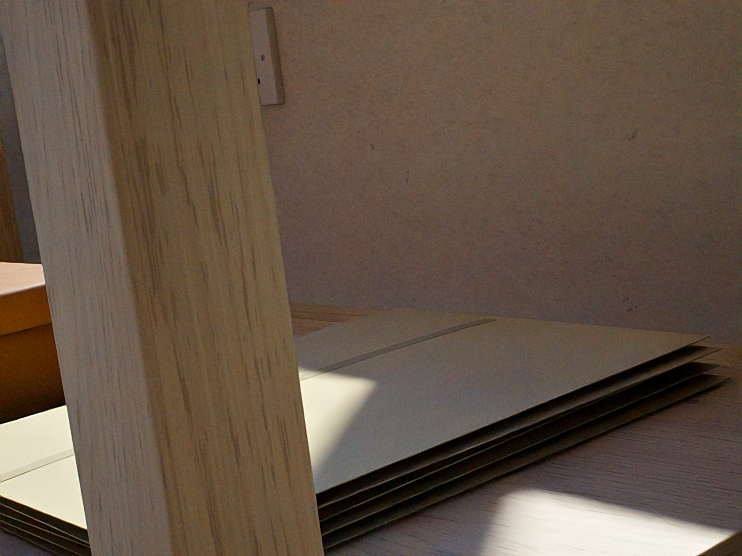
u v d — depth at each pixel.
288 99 1.151
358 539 0.518
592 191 0.912
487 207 0.993
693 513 0.500
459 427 0.562
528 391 0.603
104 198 0.299
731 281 0.840
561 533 0.497
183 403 0.309
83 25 0.290
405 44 1.024
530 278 0.974
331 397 0.632
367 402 0.614
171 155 0.304
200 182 0.310
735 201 0.826
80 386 0.328
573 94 0.907
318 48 1.105
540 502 0.533
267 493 0.327
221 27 0.311
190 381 0.310
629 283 0.904
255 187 0.320
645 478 0.545
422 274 1.065
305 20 1.111
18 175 1.583
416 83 1.024
